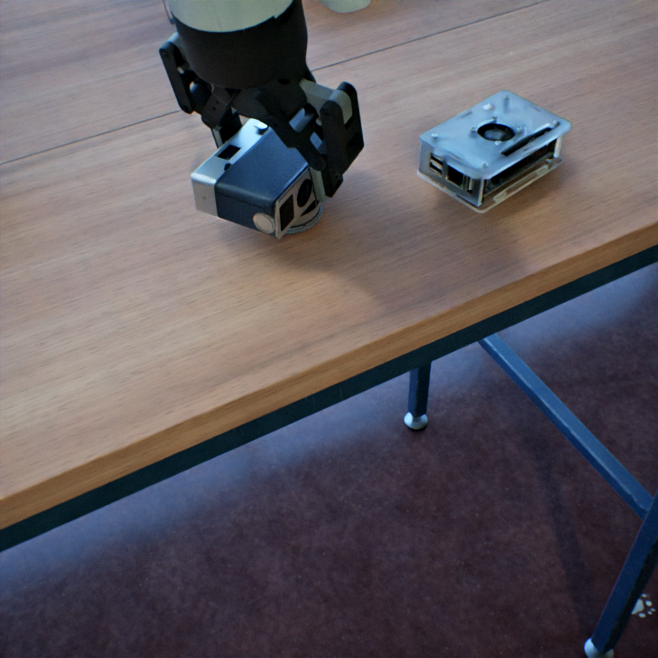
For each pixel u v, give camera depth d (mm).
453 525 1681
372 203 662
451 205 659
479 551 1642
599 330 2027
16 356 560
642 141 712
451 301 589
